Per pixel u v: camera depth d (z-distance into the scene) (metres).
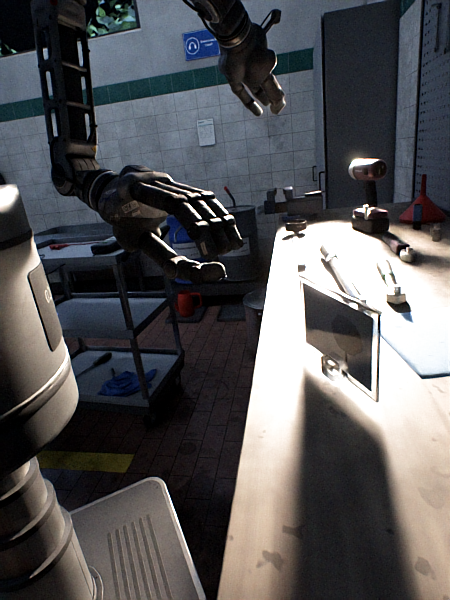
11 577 0.680
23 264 0.550
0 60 3.272
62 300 2.075
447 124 1.361
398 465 0.365
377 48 1.986
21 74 3.283
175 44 2.988
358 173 1.283
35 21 0.633
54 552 0.720
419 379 0.489
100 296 2.056
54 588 0.718
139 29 2.995
